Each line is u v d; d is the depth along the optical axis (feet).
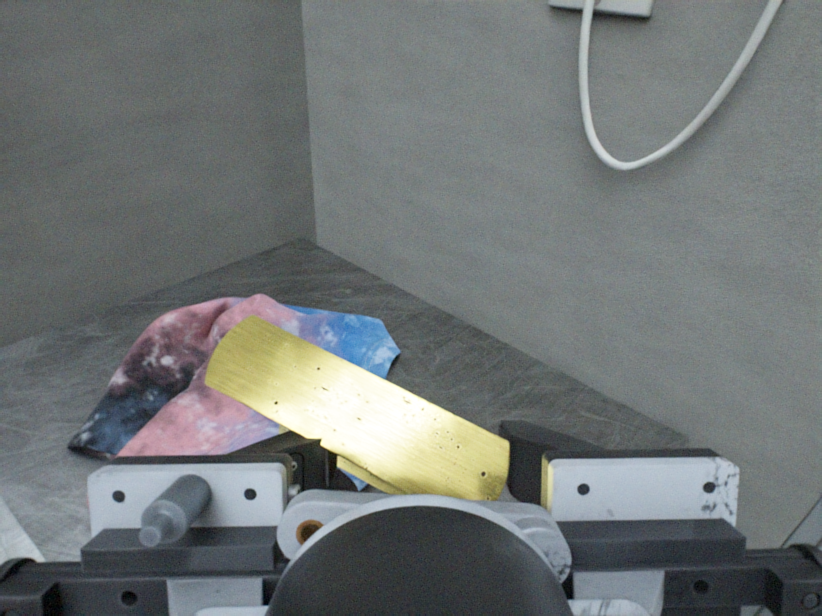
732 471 0.378
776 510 1.271
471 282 1.630
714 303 1.165
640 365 1.355
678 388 1.310
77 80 1.252
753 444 1.241
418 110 1.489
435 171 1.541
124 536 0.360
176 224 1.601
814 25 0.870
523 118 1.286
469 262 1.601
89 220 1.403
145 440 1.054
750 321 1.131
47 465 1.053
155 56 1.362
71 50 1.219
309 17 1.620
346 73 1.614
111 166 1.390
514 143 1.331
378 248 1.861
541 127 1.264
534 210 1.373
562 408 1.297
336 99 1.691
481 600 0.210
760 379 1.167
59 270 1.397
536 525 0.305
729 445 1.282
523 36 1.202
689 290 1.190
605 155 1.134
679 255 1.173
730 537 0.356
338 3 1.521
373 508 0.287
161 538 0.314
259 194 1.791
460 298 1.691
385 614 0.198
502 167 1.383
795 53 0.901
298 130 1.806
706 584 0.355
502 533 0.277
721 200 1.071
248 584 0.337
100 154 1.357
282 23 1.597
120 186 1.429
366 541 0.254
